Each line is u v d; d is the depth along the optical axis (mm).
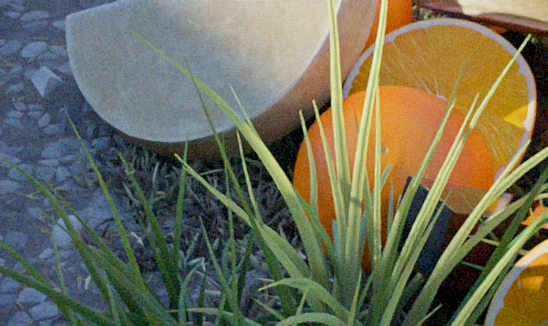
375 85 407
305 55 506
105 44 557
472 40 530
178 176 526
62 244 514
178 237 461
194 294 493
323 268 413
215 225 523
